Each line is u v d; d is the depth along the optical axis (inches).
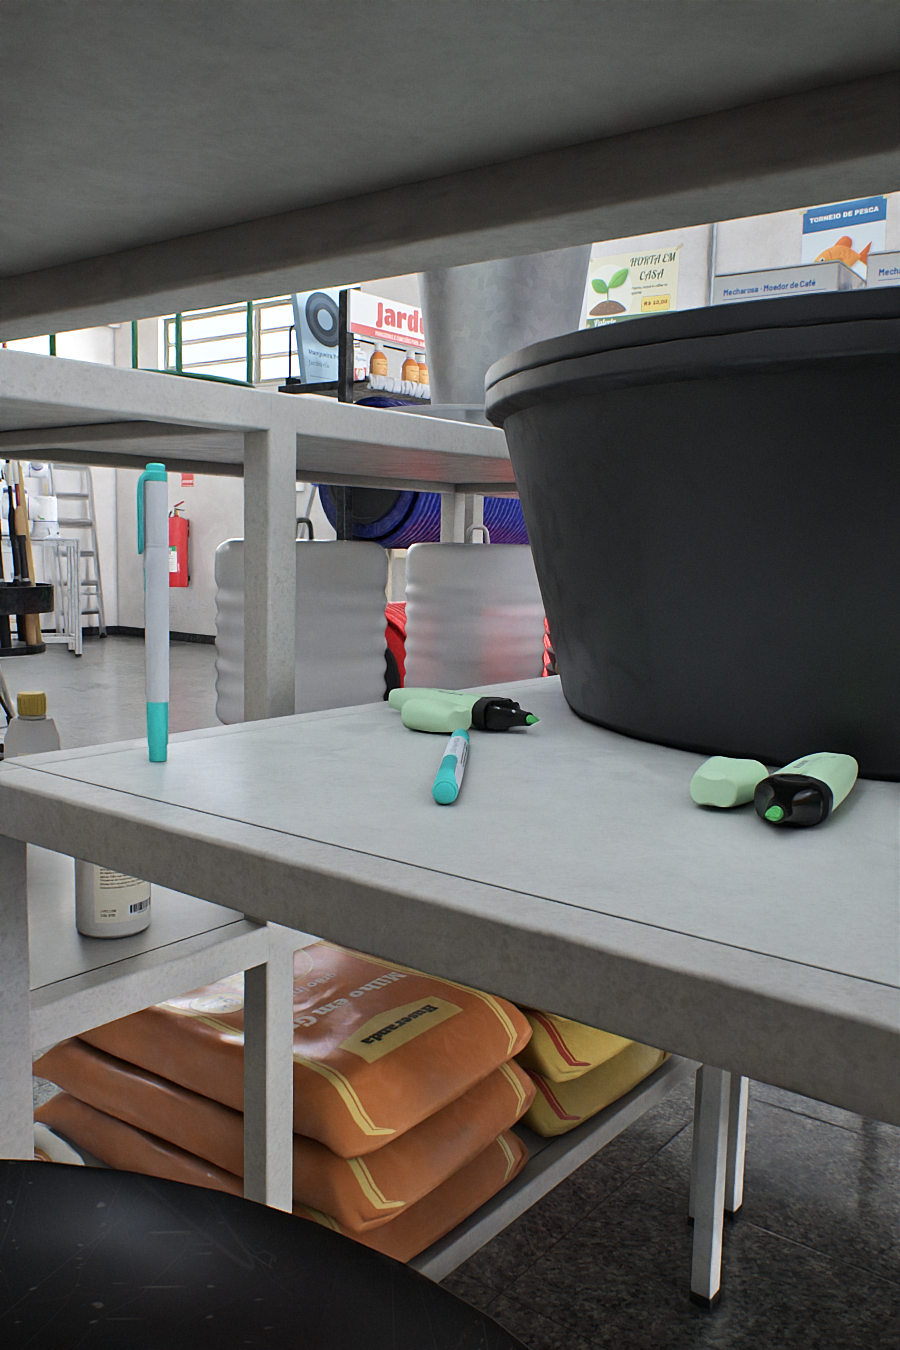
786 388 19.02
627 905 13.19
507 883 13.94
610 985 11.83
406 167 9.44
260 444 27.82
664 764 21.76
